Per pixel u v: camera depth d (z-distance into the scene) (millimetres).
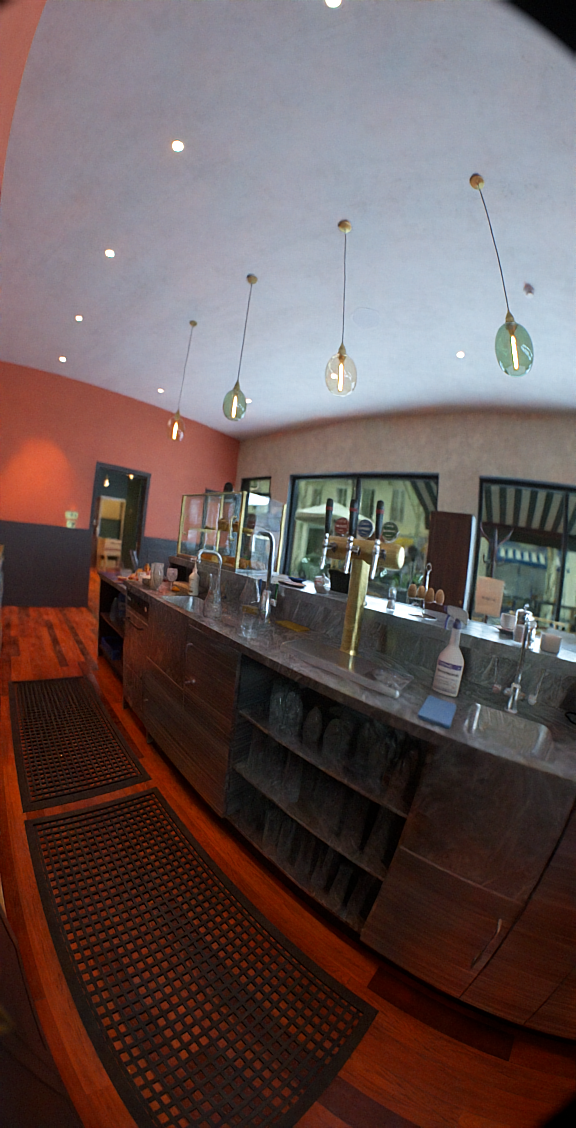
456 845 592
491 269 1371
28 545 4158
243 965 730
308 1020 530
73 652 3110
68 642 3338
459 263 1475
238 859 1220
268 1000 605
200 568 2184
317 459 5409
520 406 2770
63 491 4471
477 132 556
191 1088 298
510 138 473
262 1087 321
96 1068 277
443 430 3746
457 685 901
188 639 1540
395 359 2965
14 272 1801
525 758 518
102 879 932
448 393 3227
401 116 675
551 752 542
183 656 1574
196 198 1451
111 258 1955
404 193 1142
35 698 2041
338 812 1070
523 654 765
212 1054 413
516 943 380
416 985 591
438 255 1498
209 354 3606
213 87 686
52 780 1355
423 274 1729
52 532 4419
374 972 681
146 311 2756
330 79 591
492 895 480
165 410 5580
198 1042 440
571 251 807
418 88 489
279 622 1671
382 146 891
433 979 519
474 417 3390
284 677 1490
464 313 1924
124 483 10386
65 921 698
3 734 1530
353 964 726
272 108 805
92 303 2529
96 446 4759
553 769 452
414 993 563
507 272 1312
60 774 1423
